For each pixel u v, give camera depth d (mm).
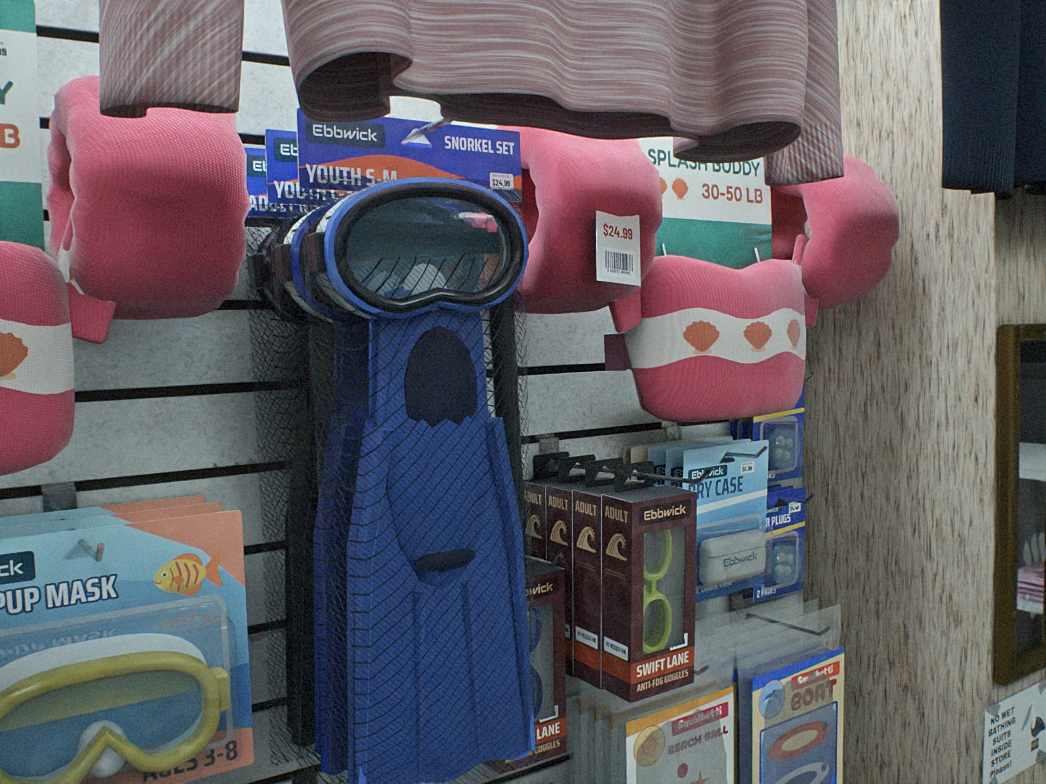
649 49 601
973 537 1086
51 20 750
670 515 897
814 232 1037
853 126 1189
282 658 824
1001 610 1062
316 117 558
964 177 842
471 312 738
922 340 1128
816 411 1268
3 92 622
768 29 625
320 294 689
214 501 842
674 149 721
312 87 558
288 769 889
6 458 587
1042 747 1153
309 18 453
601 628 918
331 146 700
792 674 1137
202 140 637
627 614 883
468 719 768
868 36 1161
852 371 1216
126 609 693
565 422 1061
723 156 746
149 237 625
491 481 772
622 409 1107
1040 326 1070
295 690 774
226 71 453
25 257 599
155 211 622
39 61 746
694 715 1039
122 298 645
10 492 758
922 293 1123
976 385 1072
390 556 722
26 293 596
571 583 956
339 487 748
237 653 744
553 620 942
